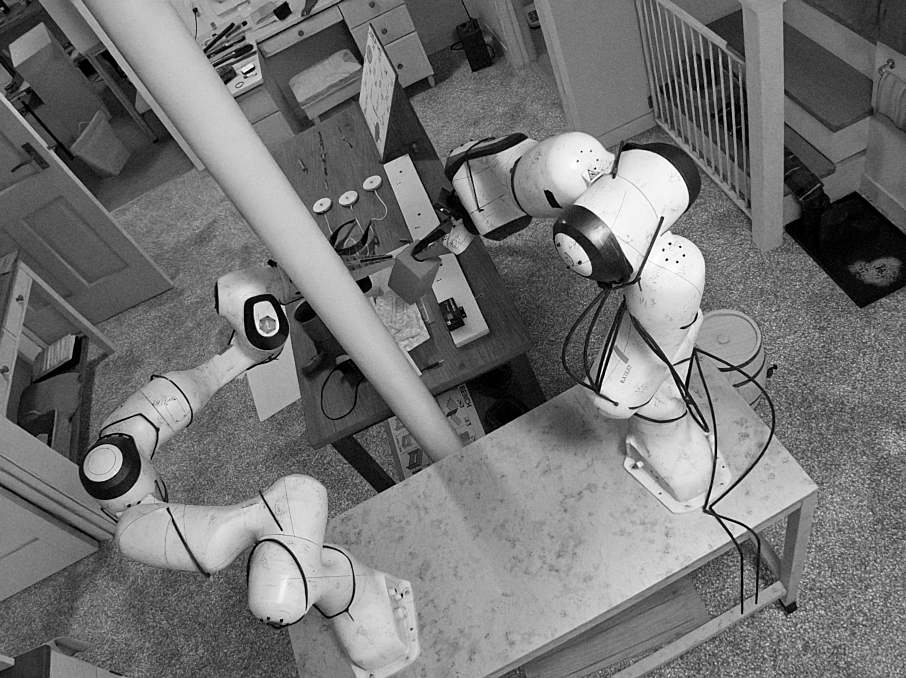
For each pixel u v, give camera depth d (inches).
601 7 110.67
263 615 42.07
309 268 44.64
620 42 116.14
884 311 91.93
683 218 113.99
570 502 55.27
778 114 85.98
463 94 157.88
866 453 81.62
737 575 78.49
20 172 122.13
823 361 90.75
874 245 98.62
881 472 79.64
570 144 36.10
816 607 73.48
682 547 50.20
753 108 86.51
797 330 94.82
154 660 96.16
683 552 49.96
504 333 67.30
